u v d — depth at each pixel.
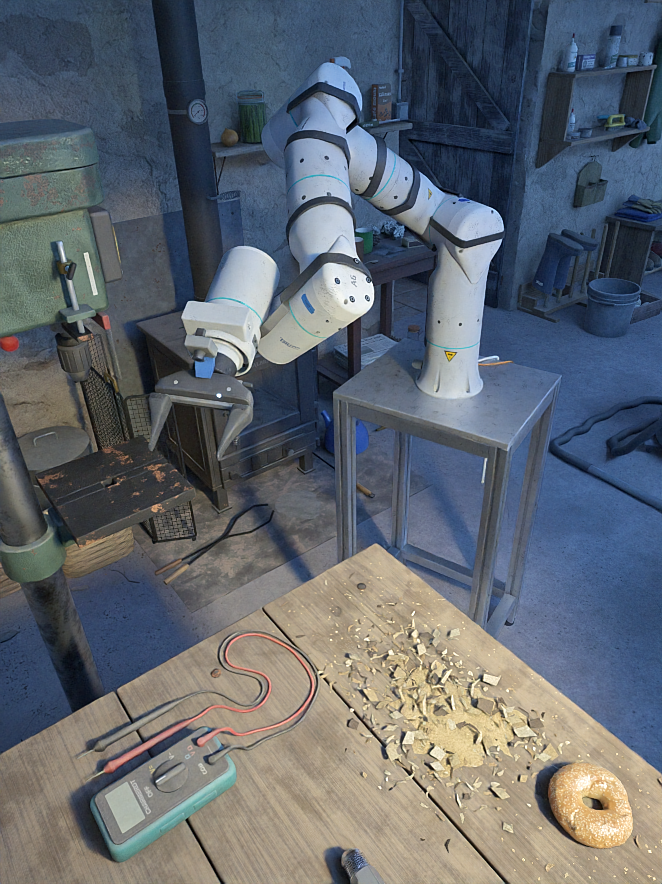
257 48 2.482
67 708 1.838
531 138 3.632
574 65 3.436
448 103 3.909
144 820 0.690
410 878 0.666
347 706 0.836
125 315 2.587
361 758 0.775
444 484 2.668
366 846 0.693
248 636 0.932
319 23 2.590
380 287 3.398
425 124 4.068
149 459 1.190
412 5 3.827
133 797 0.711
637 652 1.949
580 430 2.927
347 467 1.638
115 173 2.362
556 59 3.472
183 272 2.660
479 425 1.402
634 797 0.728
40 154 0.779
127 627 2.079
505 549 2.337
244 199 2.712
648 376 3.403
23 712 1.831
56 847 0.699
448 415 1.440
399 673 0.866
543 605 2.112
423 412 1.453
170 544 2.398
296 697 0.847
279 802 0.734
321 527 2.457
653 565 2.252
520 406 1.465
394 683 0.860
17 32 2.006
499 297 4.209
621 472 2.707
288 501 2.592
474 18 3.577
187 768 0.735
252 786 0.750
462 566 2.076
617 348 3.692
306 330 0.993
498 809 0.719
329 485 2.675
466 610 2.103
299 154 1.032
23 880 0.673
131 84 2.261
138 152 2.379
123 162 2.365
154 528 2.354
